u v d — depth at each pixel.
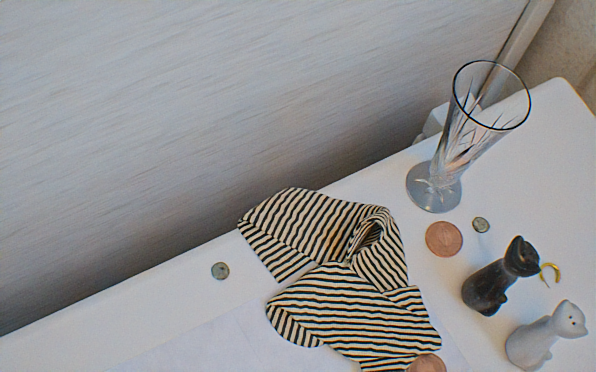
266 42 0.708
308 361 0.653
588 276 0.729
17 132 0.611
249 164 0.930
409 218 0.736
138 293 0.664
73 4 0.518
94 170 0.737
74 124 0.650
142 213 0.884
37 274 0.868
